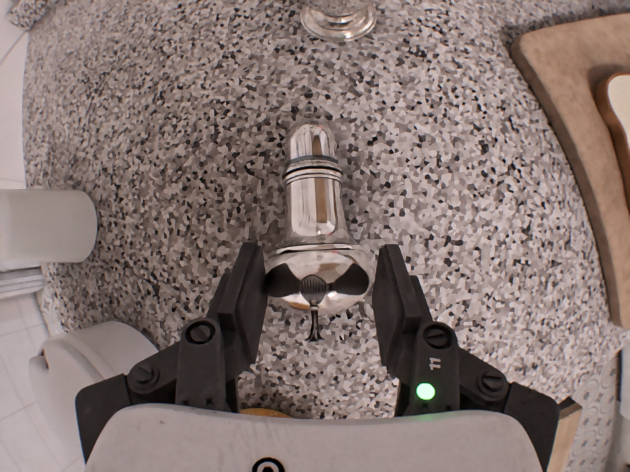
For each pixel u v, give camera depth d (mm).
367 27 153
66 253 154
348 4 118
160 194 171
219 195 166
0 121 292
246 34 164
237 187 165
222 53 166
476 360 73
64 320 183
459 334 152
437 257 154
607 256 129
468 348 152
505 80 147
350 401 159
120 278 175
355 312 159
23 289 1069
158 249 171
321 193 129
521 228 148
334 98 159
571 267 143
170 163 170
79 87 181
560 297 144
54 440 889
